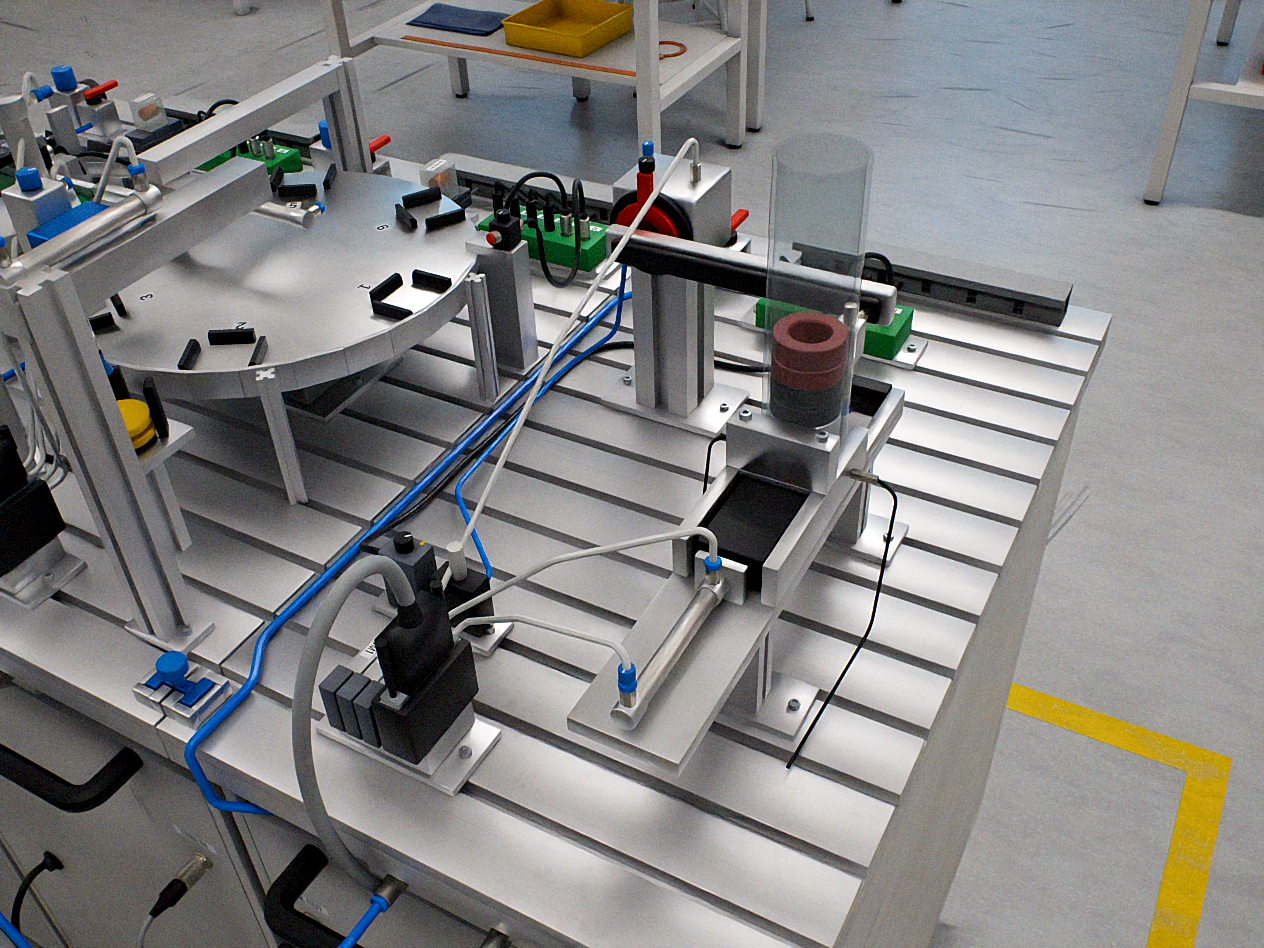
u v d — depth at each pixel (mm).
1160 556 1919
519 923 605
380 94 3607
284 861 779
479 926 652
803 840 623
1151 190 2835
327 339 835
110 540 698
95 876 1035
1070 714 1678
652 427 907
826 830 626
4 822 1085
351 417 933
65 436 651
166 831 865
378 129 3398
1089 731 1654
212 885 884
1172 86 2680
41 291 592
